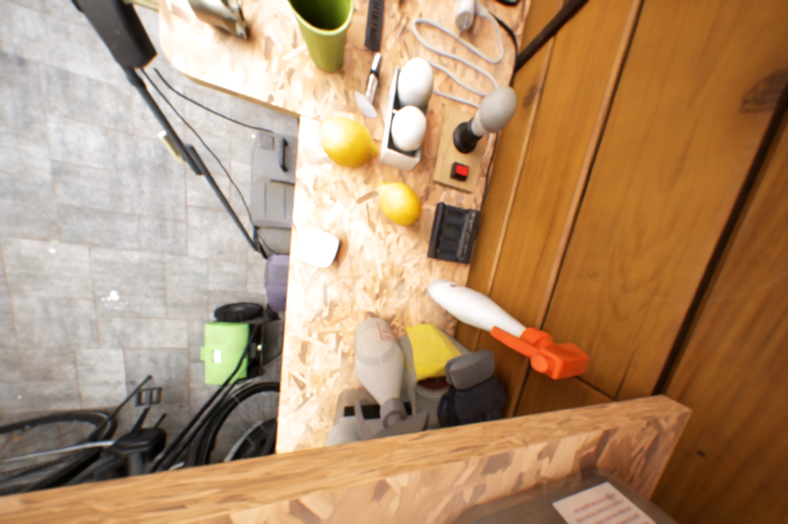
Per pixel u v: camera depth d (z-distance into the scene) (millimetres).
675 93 205
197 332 1162
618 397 220
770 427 143
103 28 360
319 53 290
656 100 218
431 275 465
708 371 169
